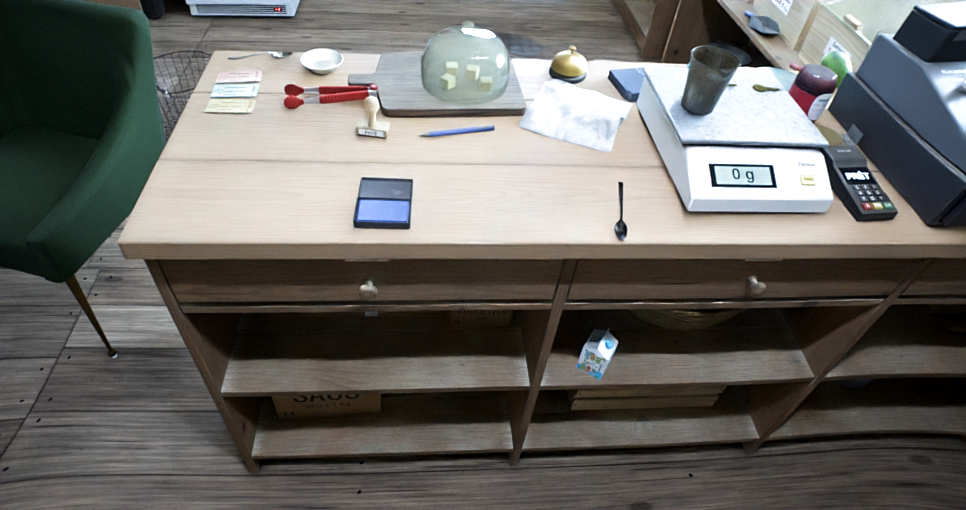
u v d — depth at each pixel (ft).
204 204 3.027
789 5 6.819
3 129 5.611
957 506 5.247
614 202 3.265
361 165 3.346
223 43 10.308
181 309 3.373
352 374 4.221
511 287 3.395
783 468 5.352
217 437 5.215
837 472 5.348
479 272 3.279
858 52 5.714
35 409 5.255
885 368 4.565
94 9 5.063
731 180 3.177
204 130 3.482
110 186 5.093
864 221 3.304
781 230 3.193
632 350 4.541
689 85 3.288
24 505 4.688
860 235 3.213
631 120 3.877
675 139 3.331
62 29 5.177
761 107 3.495
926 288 3.688
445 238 2.971
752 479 5.263
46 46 5.287
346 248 2.928
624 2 11.861
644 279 3.418
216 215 2.976
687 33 9.357
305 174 3.254
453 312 4.471
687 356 4.537
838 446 5.543
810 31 6.450
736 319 4.832
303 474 5.056
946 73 3.366
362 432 5.009
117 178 5.159
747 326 4.788
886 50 3.641
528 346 4.317
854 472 5.358
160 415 5.314
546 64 4.344
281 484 4.963
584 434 5.138
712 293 3.558
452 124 3.706
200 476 4.950
